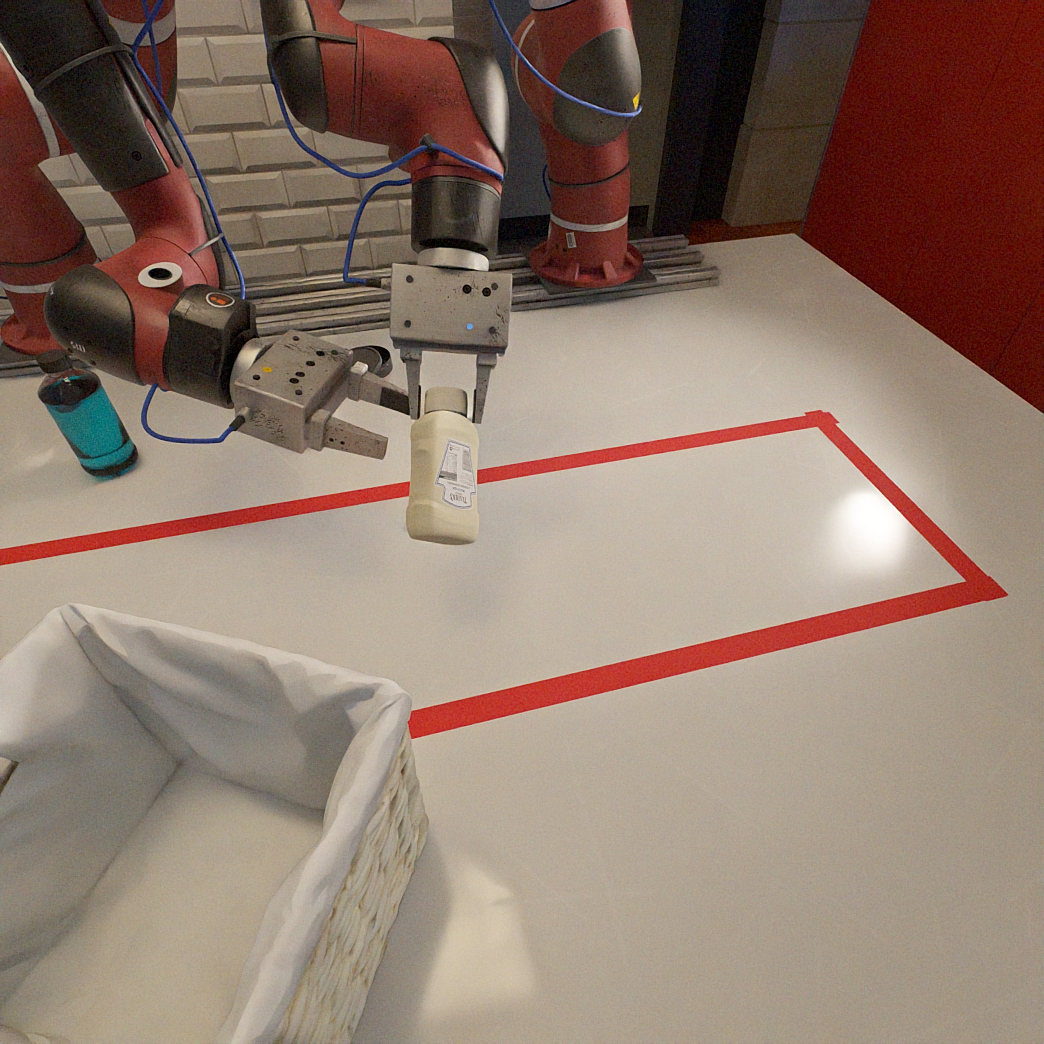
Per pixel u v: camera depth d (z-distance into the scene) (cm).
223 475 85.2
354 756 37.5
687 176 293.7
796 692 62.9
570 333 110.4
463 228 58.1
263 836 52.0
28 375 101.7
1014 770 57.5
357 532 77.9
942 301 138.6
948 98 129.4
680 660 65.4
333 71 53.6
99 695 45.0
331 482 84.2
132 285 59.2
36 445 89.6
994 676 64.1
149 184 63.6
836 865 52.1
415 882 51.3
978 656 65.7
